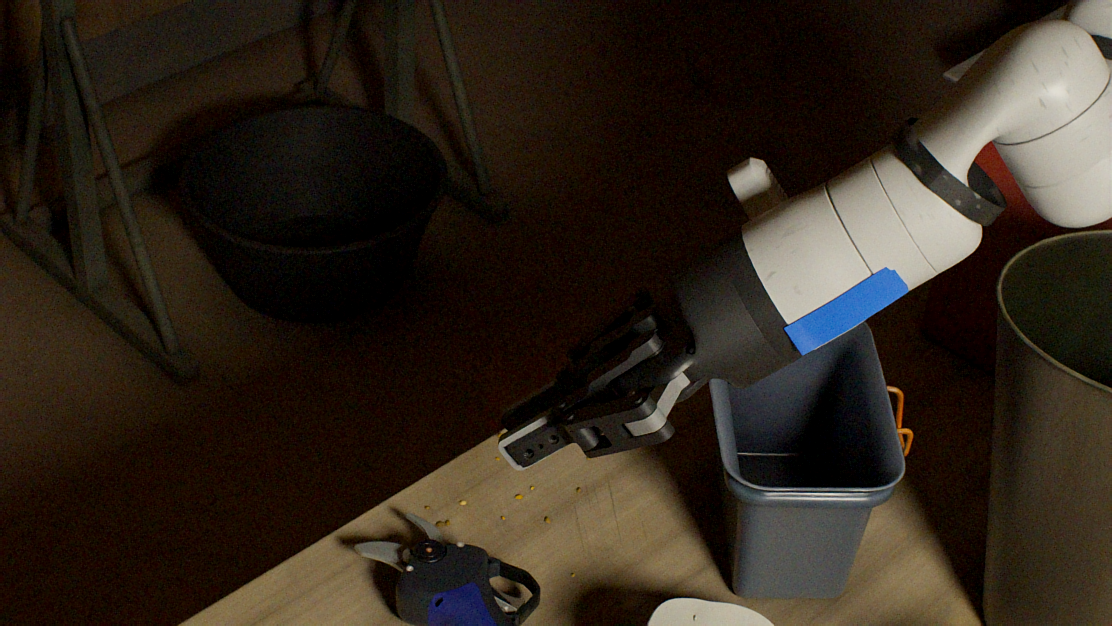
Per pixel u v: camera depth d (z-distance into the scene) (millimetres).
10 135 3301
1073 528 1155
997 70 838
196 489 2587
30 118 2795
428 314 2944
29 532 2497
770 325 882
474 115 3448
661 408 886
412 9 3120
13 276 2976
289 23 3695
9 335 2849
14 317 2887
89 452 2638
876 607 1322
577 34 3726
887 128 3485
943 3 3934
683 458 1447
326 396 2768
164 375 2789
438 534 1330
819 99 3561
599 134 3413
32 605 2385
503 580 1330
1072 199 848
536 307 2972
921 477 1440
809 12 3860
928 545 1377
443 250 3089
